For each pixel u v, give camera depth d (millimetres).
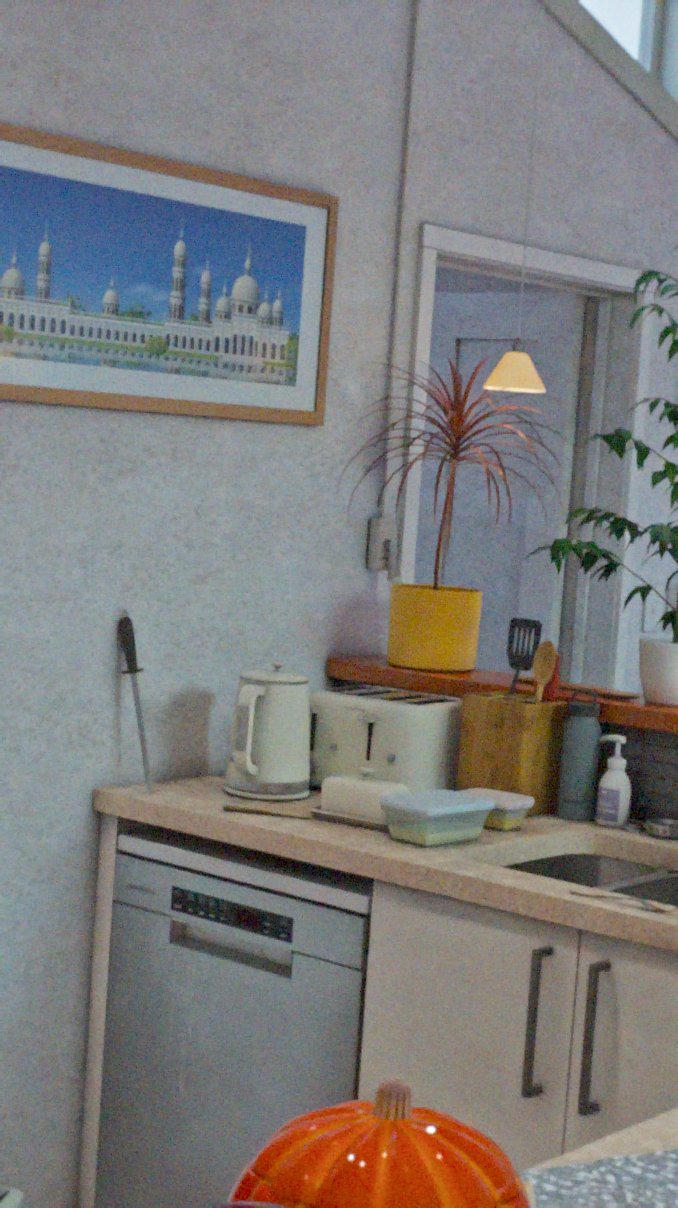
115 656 3682
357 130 4057
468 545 5245
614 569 3733
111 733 3694
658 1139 1957
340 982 3318
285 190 3876
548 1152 3063
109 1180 3681
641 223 4916
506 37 4413
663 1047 2930
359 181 4078
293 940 3380
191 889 3533
